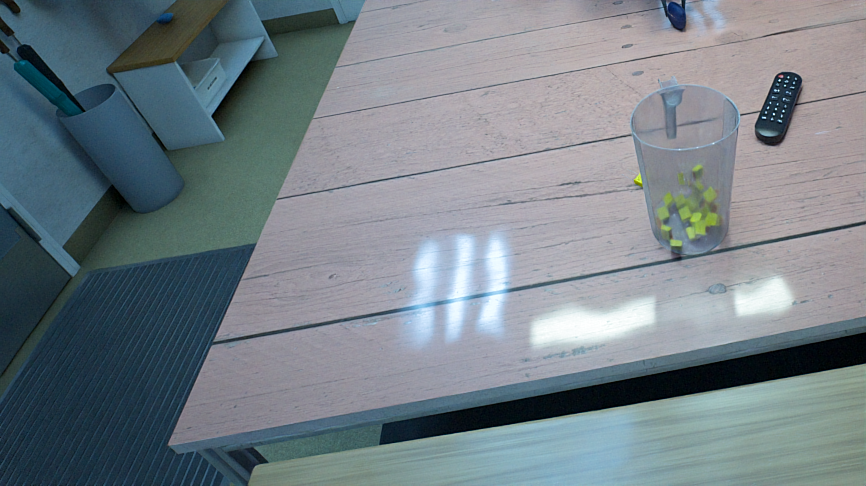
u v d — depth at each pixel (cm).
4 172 195.3
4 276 189.0
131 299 201.1
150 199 233.5
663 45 129.8
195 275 205.9
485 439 41.6
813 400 40.7
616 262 86.7
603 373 75.3
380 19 158.0
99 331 192.4
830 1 134.9
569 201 97.4
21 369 184.4
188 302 196.9
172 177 239.8
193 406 77.4
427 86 129.6
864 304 76.2
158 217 233.0
